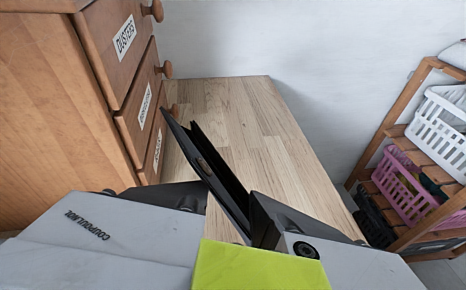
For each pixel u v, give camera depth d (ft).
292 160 1.562
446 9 2.309
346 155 3.747
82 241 0.179
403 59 2.634
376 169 3.636
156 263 0.173
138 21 1.087
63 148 0.820
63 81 0.650
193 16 1.999
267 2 2.011
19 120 0.721
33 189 0.953
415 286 0.222
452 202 2.413
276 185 1.404
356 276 0.214
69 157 0.853
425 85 2.957
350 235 1.182
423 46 2.557
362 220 4.074
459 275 3.842
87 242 0.179
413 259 3.837
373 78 2.754
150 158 1.156
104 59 0.683
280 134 1.760
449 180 2.544
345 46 2.412
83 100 0.698
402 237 3.061
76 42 0.603
